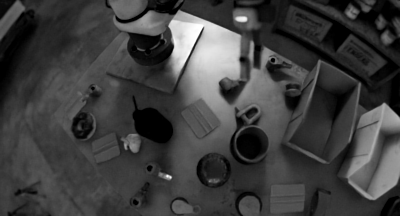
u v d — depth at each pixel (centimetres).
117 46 67.3
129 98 57.8
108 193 125.6
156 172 44.4
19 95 180.0
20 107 172.6
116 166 50.1
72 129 51.8
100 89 59.3
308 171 43.5
